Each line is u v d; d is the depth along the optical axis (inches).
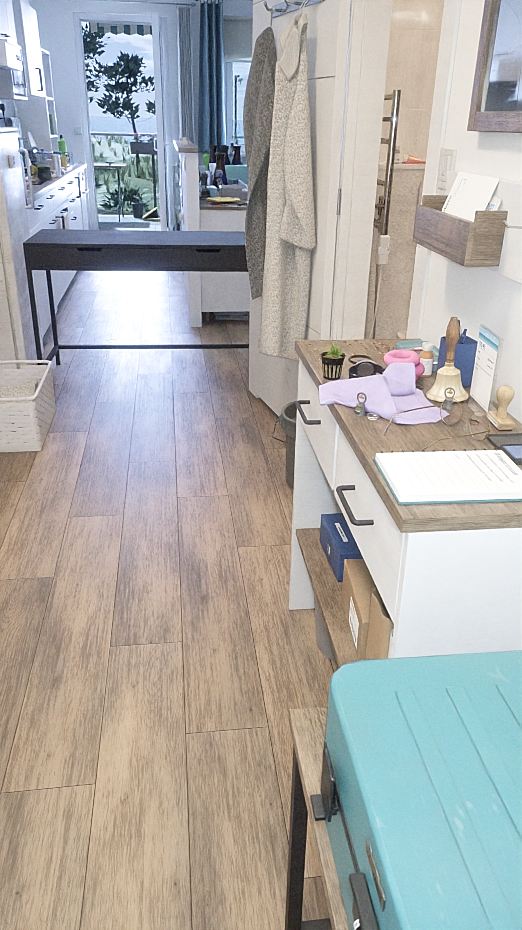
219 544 98.21
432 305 71.37
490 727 31.03
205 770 64.15
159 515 105.12
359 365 60.68
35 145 268.09
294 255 114.16
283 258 113.03
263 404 147.52
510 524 40.82
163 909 53.08
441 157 66.48
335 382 58.63
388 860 25.40
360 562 66.71
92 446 126.85
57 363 167.80
